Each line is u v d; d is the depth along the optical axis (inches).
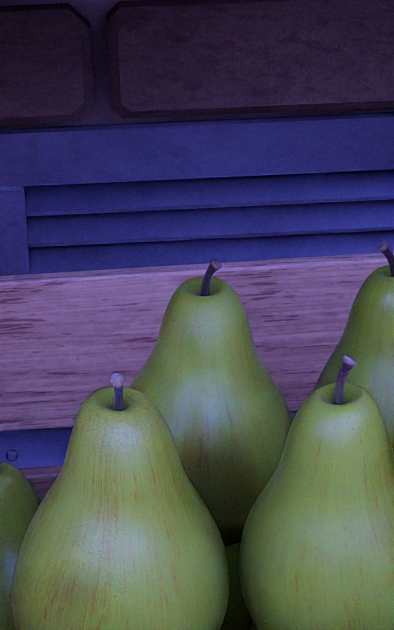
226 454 24.94
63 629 21.93
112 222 37.36
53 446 38.85
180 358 25.00
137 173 36.54
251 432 25.09
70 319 30.13
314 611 22.13
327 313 30.56
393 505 22.20
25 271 37.22
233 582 28.72
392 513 22.17
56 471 31.34
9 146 36.14
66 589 21.83
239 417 25.01
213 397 24.94
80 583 21.75
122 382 21.65
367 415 21.96
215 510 25.24
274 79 35.45
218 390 24.96
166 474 21.91
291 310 30.47
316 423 21.94
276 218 37.49
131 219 37.40
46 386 30.57
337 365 25.93
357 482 21.93
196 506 22.43
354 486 21.93
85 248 37.66
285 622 22.38
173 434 24.98
